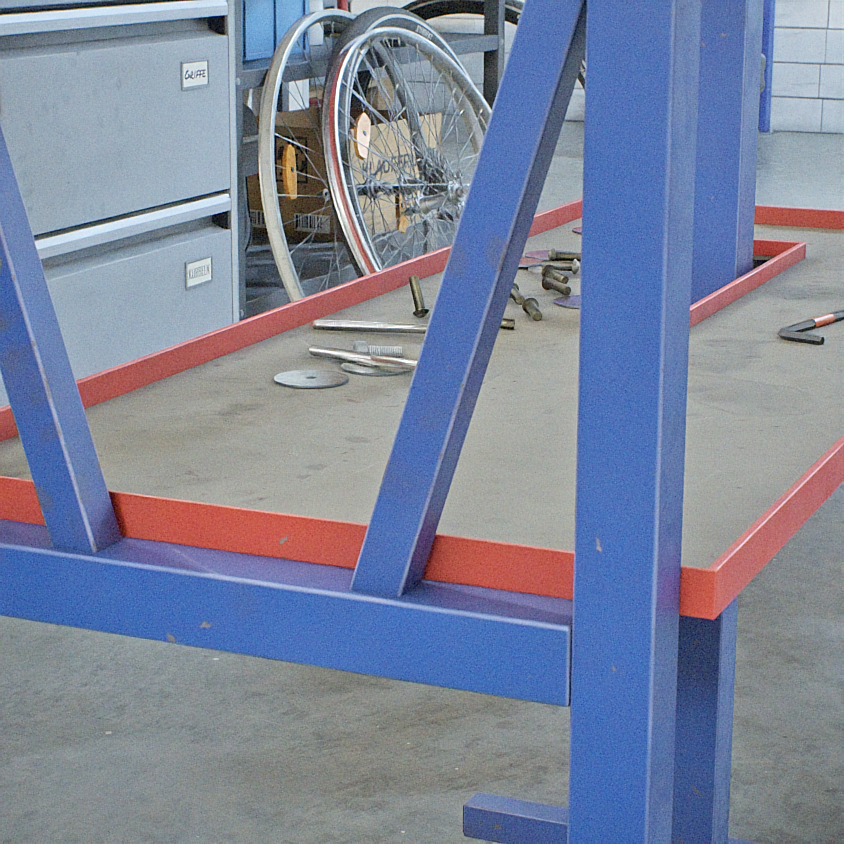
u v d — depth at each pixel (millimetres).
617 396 700
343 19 3735
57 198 2883
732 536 820
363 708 2181
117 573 796
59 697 2206
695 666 1407
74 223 2928
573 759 735
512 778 2009
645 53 671
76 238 2936
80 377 2982
